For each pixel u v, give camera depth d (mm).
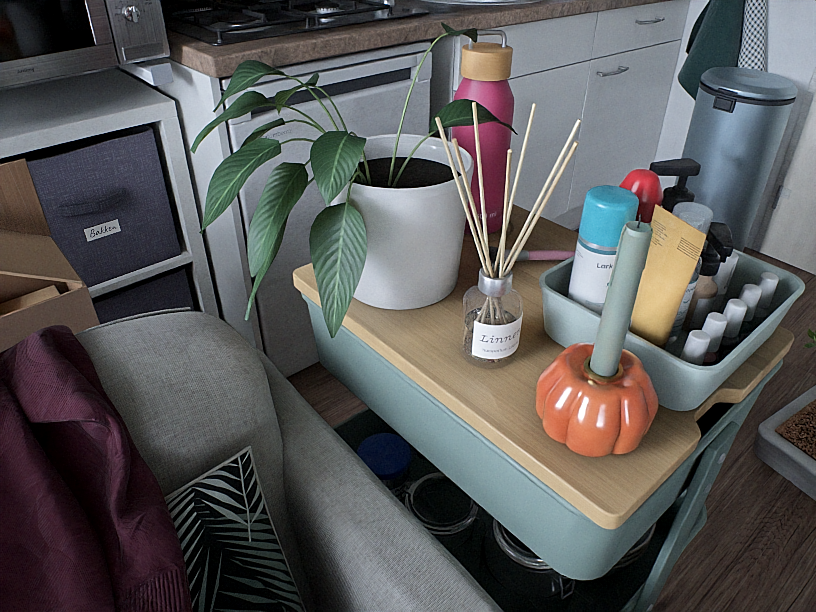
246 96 541
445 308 641
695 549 1262
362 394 691
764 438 1426
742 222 2034
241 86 503
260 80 1209
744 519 1321
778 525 1306
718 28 2016
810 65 1935
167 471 548
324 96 1349
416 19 1416
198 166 1359
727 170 1931
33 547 444
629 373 460
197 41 1219
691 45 2178
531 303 650
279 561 545
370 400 680
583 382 448
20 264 857
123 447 489
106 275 1378
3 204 941
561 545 501
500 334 537
